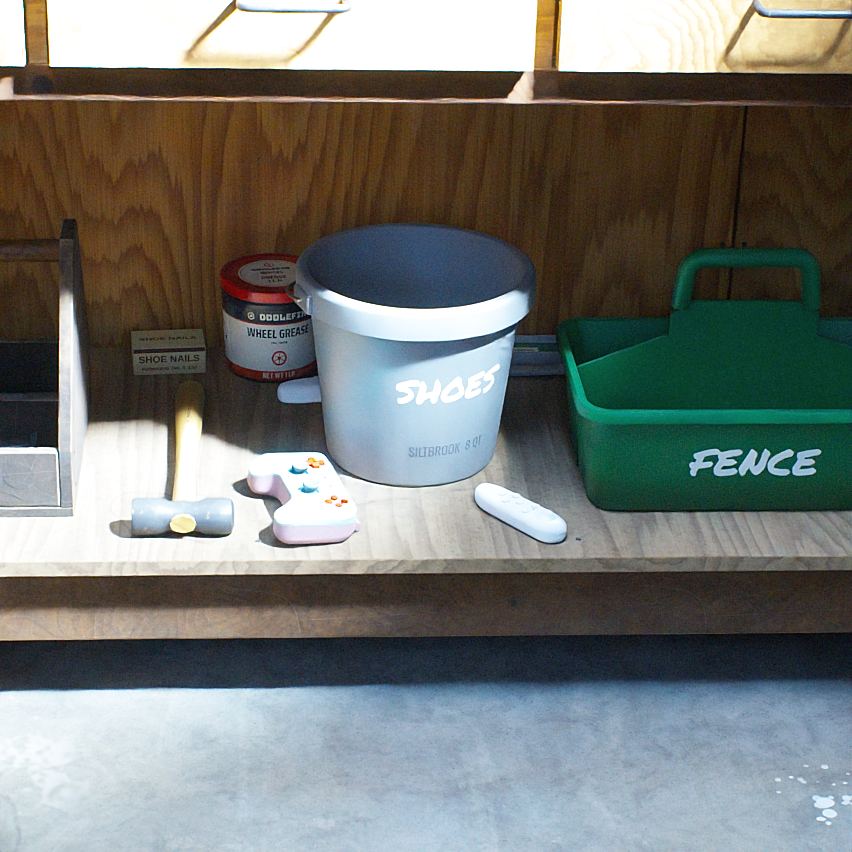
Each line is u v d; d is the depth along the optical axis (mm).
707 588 2473
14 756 2394
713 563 2436
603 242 2878
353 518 2424
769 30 2182
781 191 2866
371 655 2596
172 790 2348
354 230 2630
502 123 2802
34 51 2163
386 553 2416
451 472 2551
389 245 2653
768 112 2819
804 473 2500
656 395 2571
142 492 2523
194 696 2508
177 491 2472
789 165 2851
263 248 2850
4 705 2480
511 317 2474
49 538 2423
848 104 2242
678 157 2837
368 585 2442
